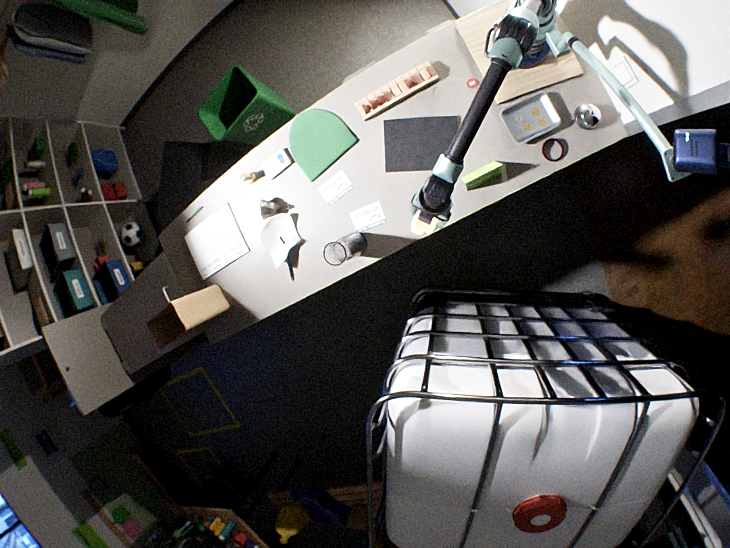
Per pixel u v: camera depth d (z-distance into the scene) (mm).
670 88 447
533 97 757
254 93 1716
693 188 1314
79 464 2426
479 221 1756
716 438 1089
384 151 916
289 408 2448
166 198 1801
